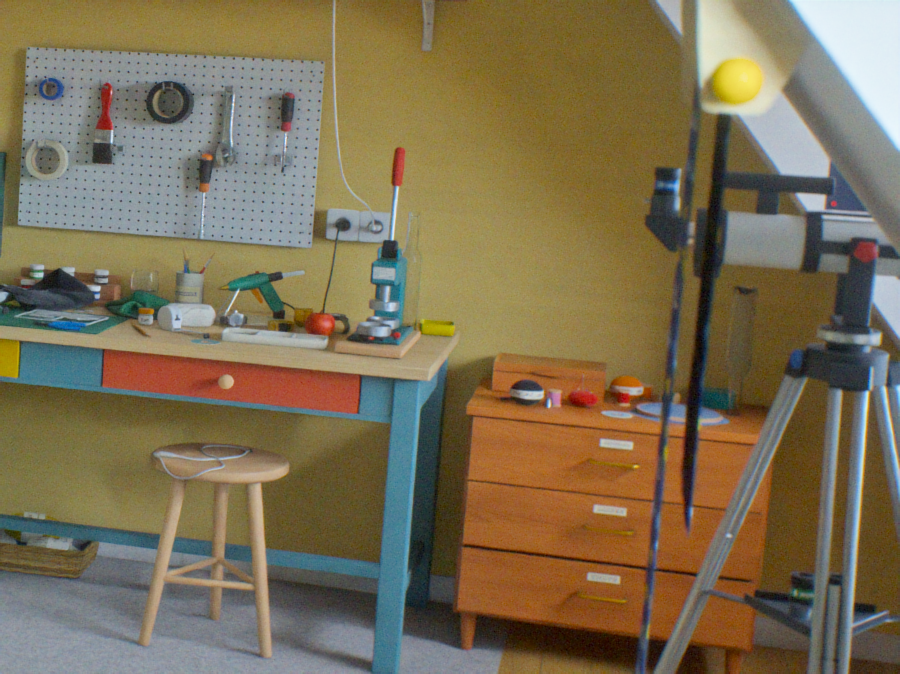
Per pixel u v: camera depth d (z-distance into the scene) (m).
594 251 4.317
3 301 4.431
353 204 4.483
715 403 4.150
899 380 2.511
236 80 4.516
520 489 4.018
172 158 4.588
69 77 4.649
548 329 4.370
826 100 1.638
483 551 4.058
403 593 3.916
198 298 4.509
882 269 2.467
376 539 4.556
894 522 4.176
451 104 4.383
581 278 4.333
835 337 2.487
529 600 4.039
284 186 4.507
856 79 1.322
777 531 4.258
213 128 4.547
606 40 4.257
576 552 3.995
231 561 4.669
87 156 4.658
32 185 4.712
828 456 2.443
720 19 1.412
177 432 4.688
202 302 4.630
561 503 3.994
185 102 4.503
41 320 4.221
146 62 4.582
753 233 2.504
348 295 4.511
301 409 3.933
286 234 4.519
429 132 4.406
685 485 1.967
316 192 4.508
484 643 4.194
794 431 4.222
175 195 4.597
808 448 4.216
